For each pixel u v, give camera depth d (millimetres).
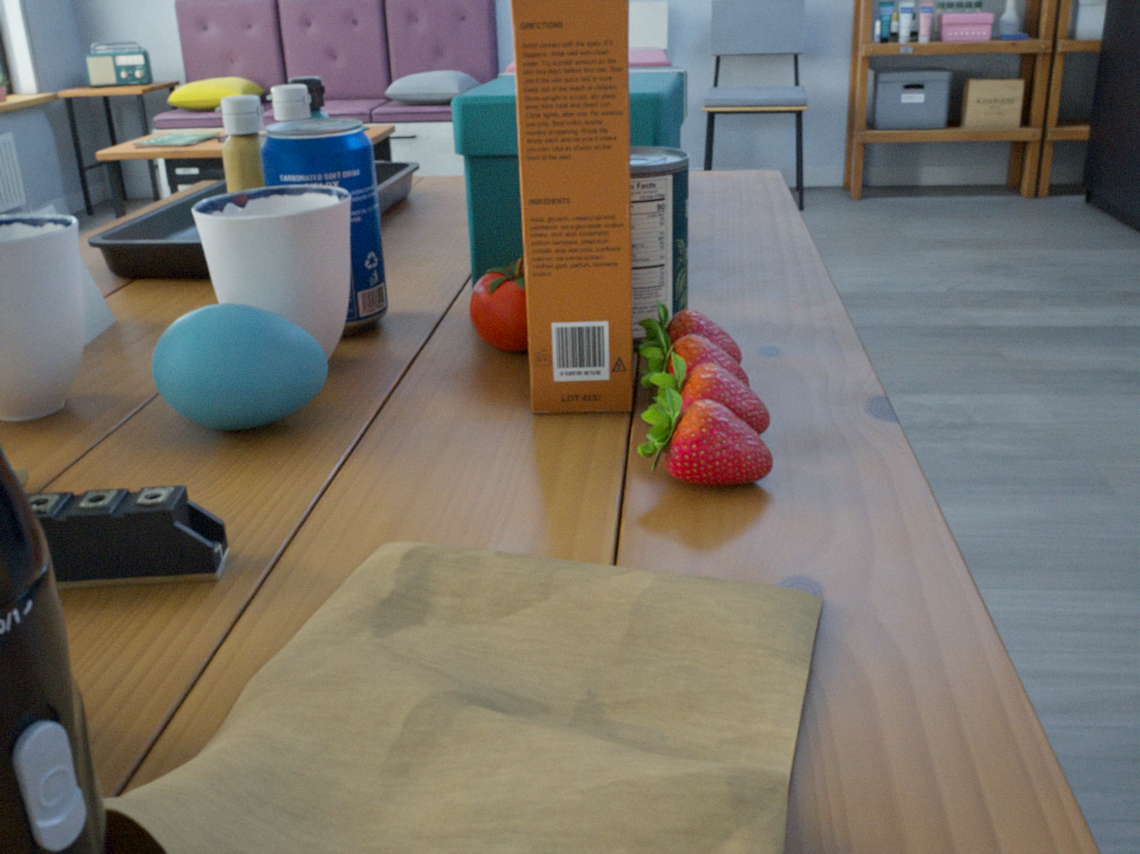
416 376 582
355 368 597
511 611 358
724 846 219
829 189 5032
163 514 378
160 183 5409
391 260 822
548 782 244
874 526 410
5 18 4788
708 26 4897
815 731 302
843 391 540
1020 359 2831
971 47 4483
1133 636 1666
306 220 537
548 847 224
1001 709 308
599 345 512
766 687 317
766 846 219
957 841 262
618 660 333
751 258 791
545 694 318
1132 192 4050
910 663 330
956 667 327
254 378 490
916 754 292
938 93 4604
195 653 348
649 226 580
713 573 383
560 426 511
